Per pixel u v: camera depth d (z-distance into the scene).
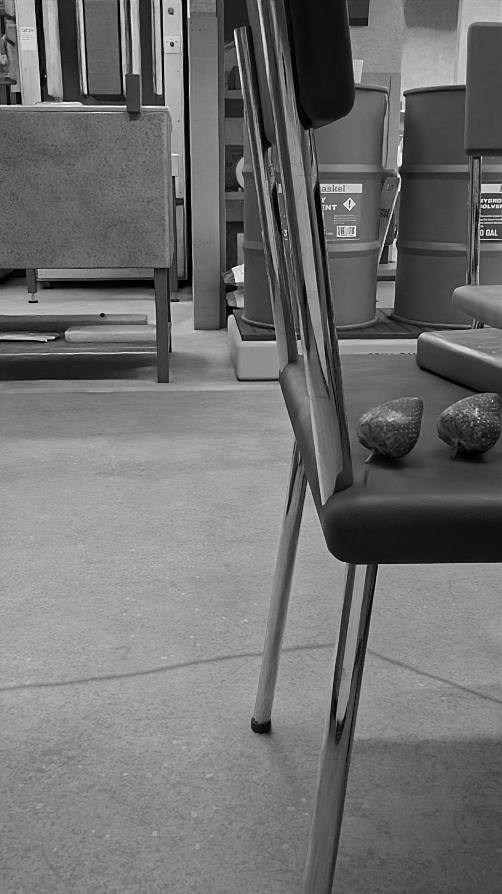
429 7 11.727
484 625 1.264
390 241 5.348
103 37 4.594
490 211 2.671
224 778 0.944
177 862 0.829
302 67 0.426
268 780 0.941
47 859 0.833
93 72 4.643
